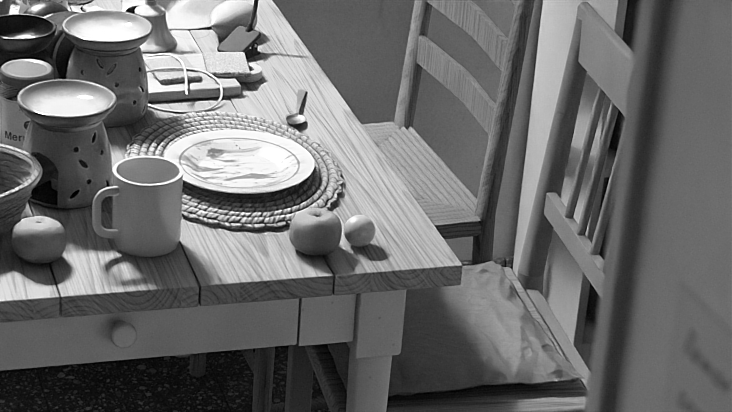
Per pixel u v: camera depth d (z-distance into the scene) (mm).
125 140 2660
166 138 2648
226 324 2413
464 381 2693
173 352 2409
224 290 2322
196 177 2516
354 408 2524
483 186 3180
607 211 2767
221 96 2788
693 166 958
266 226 2448
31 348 2351
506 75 3104
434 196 3271
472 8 3262
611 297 1041
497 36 3156
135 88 2687
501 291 2914
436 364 2706
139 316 2374
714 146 936
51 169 2546
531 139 3751
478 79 3707
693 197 961
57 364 2370
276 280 2336
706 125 943
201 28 3049
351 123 2761
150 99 2776
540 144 3710
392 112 3685
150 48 2941
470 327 2794
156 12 2942
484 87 3718
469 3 3276
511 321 2826
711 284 948
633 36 3736
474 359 2719
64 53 2754
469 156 3772
